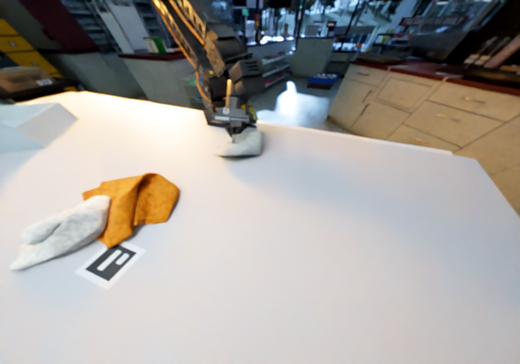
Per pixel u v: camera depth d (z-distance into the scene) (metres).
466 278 0.226
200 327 0.190
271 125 0.576
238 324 0.192
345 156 0.438
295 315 0.198
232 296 0.212
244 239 0.269
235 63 0.323
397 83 1.427
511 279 0.225
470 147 1.165
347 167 0.404
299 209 0.312
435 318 0.195
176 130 0.551
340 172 0.390
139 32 1.678
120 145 0.483
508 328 0.189
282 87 3.715
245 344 0.180
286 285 0.221
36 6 1.744
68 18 1.946
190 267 0.238
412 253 0.251
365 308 0.202
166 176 0.382
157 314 0.199
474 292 0.214
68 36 1.986
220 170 0.397
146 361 0.171
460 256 0.247
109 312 0.200
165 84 1.877
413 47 1.654
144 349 0.177
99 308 0.203
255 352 0.175
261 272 0.232
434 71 1.282
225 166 0.409
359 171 0.393
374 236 0.271
